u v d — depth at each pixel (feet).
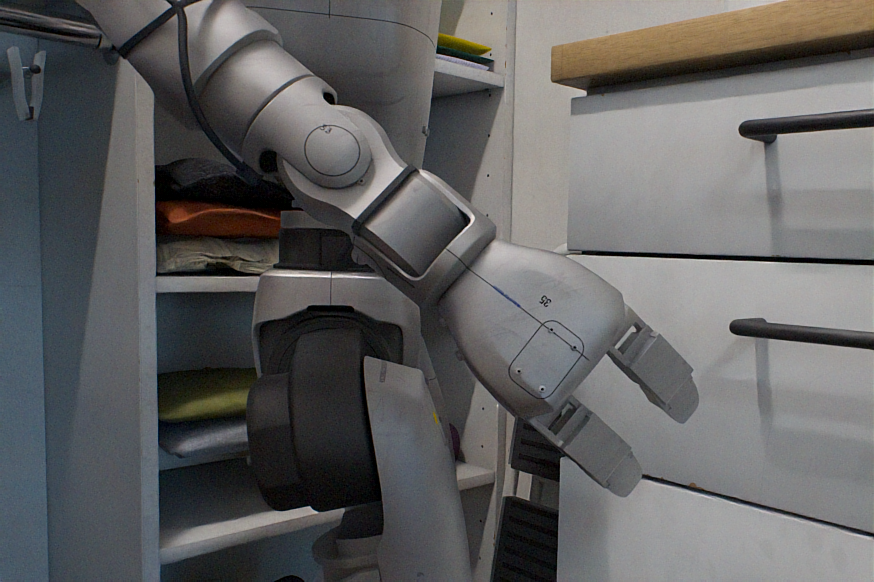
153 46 1.300
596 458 1.452
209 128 1.311
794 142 1.668
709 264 1.815
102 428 3.283
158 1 1.302
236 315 4.421
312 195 1.350
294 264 1.949
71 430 3.537
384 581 1.647
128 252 3.022
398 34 1.781
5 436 3.681
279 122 1.326
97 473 3.344
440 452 1.694
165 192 3.231
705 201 1.815
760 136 1.651
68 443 3.571
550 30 4.064
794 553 1.708
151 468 3.056
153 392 3.040
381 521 1.758
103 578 3.351
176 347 4.202
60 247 3.529
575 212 2.073
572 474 2.119
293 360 1.710
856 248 1.591
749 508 1.776
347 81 1.776
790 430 1.702
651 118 1.903
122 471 3.157
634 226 1.950
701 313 1.835
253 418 1.597
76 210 3.375
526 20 4.171
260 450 1.593
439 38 3.959
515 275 1.385
